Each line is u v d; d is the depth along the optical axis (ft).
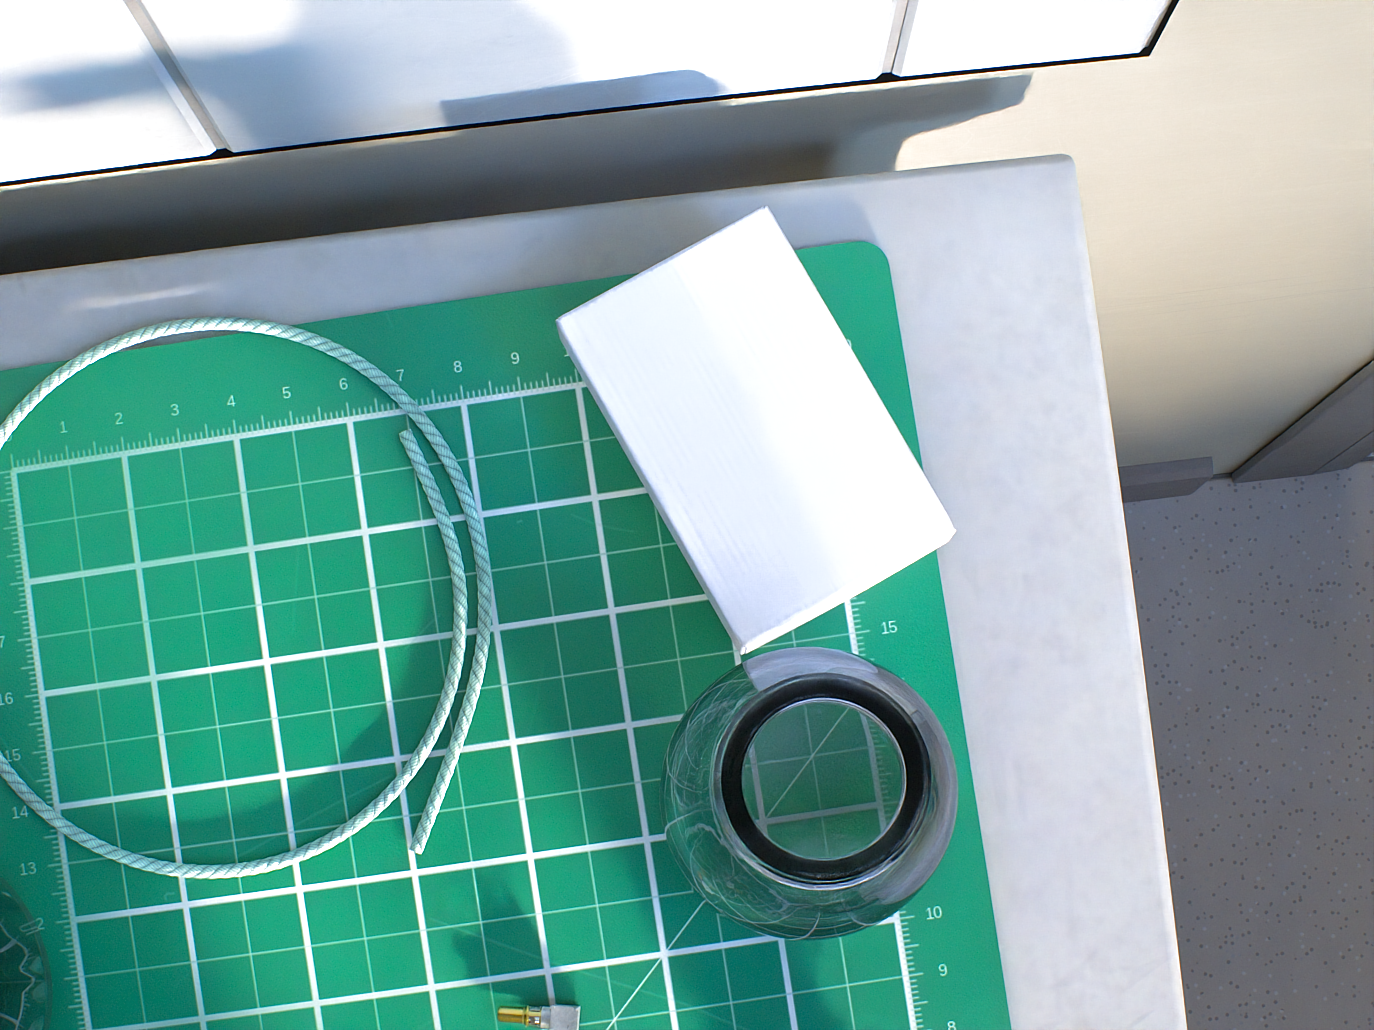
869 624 2.281
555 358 2.306
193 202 2.461
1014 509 2.300
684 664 2.279
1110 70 2.371
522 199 2.590
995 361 2.313
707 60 2.221
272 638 2.282
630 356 2.189
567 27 2.095
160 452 2.299
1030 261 2.322
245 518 2.293
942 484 2.302
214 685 2.278
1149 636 5.082
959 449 2.305
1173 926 2.267
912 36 2.219
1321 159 2.769
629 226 2.326
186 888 2.261
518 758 2.271
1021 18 2.196
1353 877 5.033
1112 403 4.165
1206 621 5.084
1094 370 2.312
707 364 2.188
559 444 2.298
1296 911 5.027
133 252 2.611
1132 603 2.294
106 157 2.288
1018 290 2.319
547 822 2.266
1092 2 2.173
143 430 2.301
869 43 2.223
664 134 2.423
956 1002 2.248
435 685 2.278
